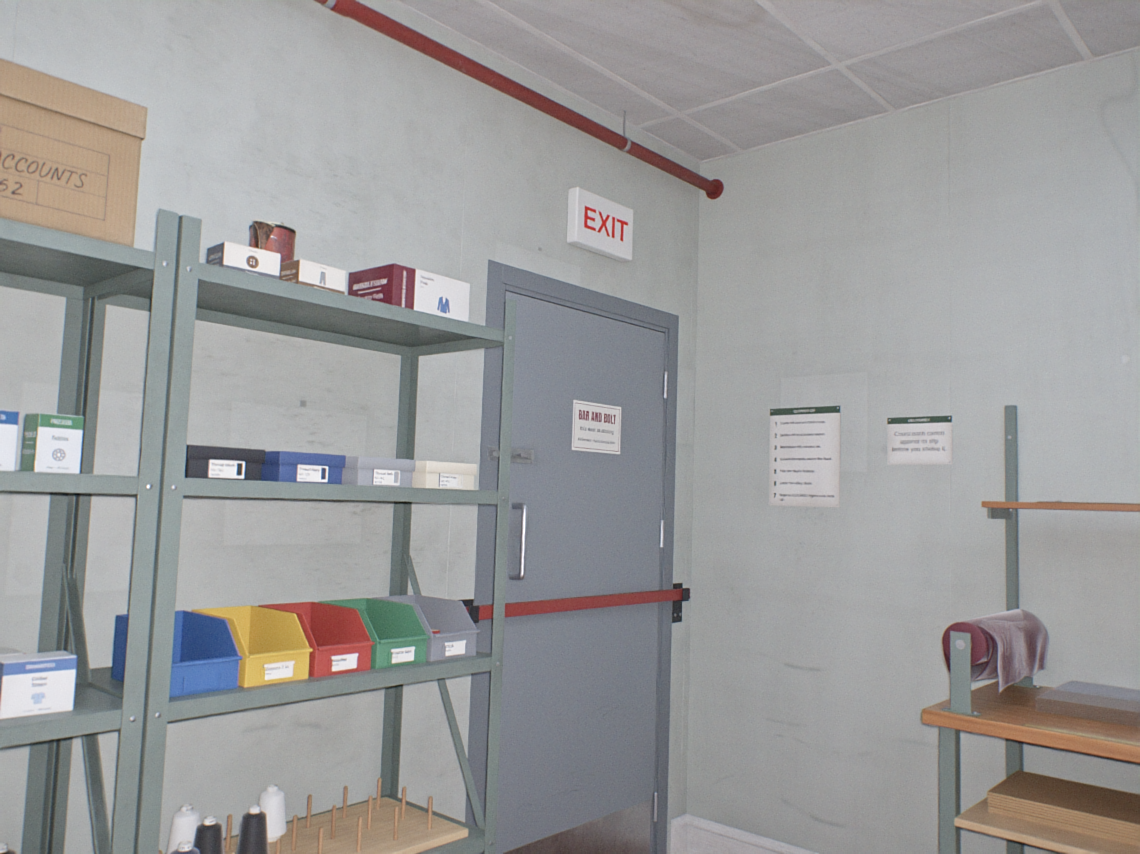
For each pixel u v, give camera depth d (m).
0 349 1.846
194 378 2.144
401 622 2.190
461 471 2.225
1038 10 2.547
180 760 2.089
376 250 2.543
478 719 2.761
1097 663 2.672
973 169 3.031
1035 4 2.510
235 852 1.998
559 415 3.082
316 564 2.369
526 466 2.957
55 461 1.567
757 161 3.588
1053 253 2.846
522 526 2.861
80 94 1.565
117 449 2.009
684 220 3.672
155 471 1.631
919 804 2.971
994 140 2.995
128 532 2.020
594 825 3.144
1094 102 2.806
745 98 3.155
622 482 3.322
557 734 3.024
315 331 2.353
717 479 3.584
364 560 2.480
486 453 2.821
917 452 3.069
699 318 3.706
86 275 1.830
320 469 1.937
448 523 2.704
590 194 3.170
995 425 2.916
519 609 2.864
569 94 3.157
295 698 1.826
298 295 1.861
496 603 2.236
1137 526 2.635
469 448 2.775
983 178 3.007
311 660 1.917
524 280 2.971
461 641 2.204
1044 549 2.791
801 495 3.336
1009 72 2.909
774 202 3.522
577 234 3.112
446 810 2.663
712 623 3.543
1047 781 2.488
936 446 3.029
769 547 3.409
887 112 3.225
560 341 3.098
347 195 2.478
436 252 2.704
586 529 3.166
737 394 3.557
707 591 3.571
